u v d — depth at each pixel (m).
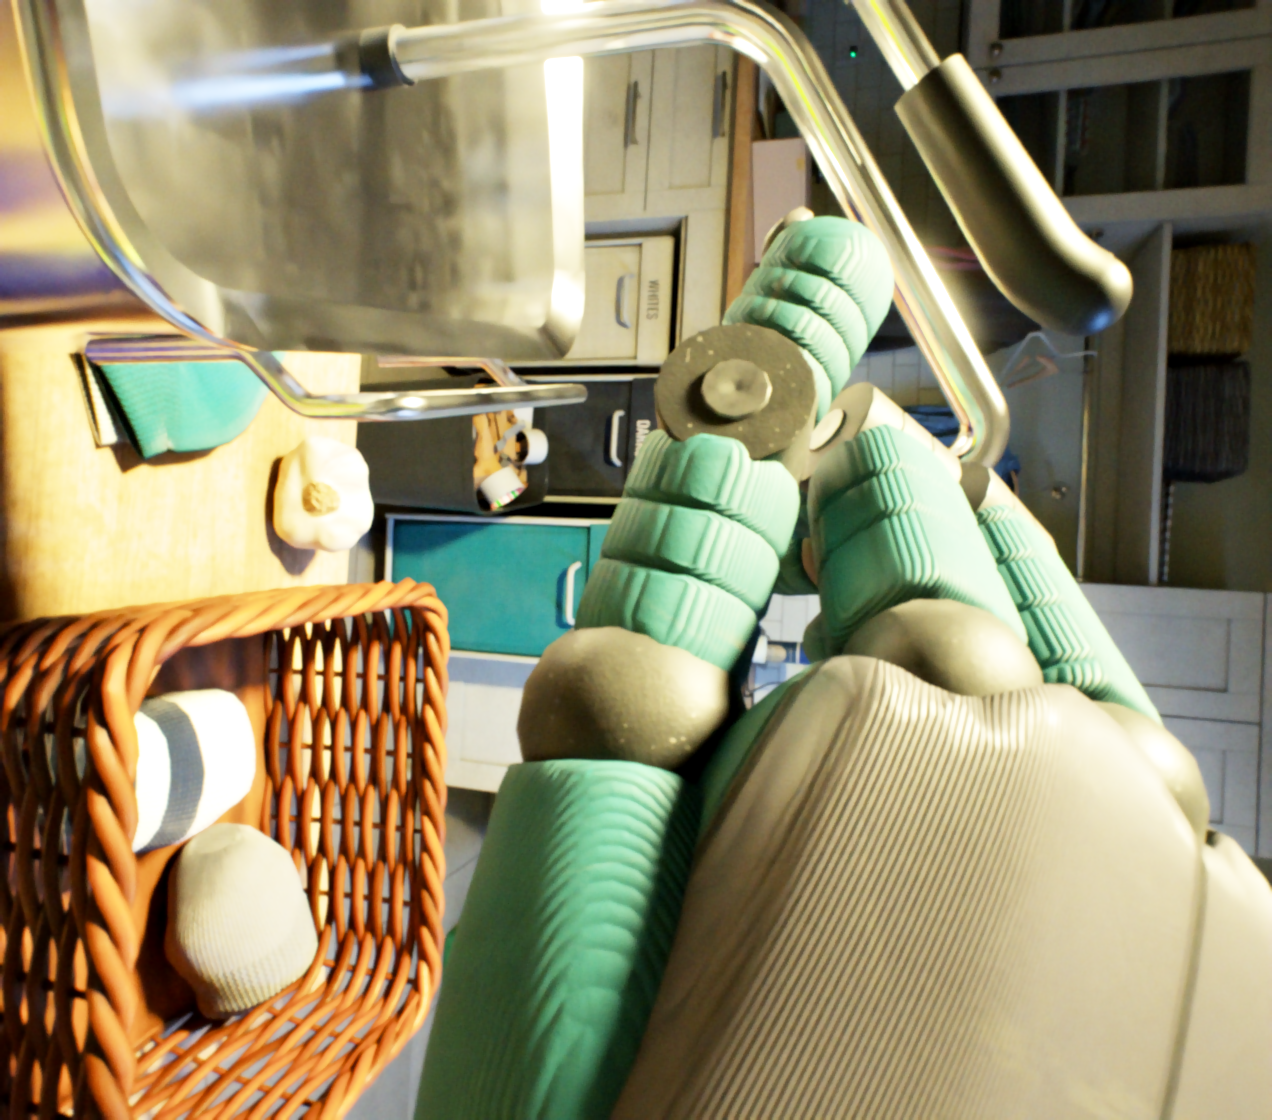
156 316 0.123
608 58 2.178
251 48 0.150
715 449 0.079
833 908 0.053
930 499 0.081
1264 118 2.012
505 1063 0.056
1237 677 1.982
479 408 0.164
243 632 0.308
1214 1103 0.059
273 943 0.398
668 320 2.164
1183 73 2.064
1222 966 0.062
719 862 0.060
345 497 0.475
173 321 0.116
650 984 0.056
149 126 0.130
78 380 0.359
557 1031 0.055
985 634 0.064
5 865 0.274
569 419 2.203
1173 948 0.059
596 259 2.230
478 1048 0.057
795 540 0.139
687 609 0.074
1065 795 0.056
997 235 0.141
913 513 0.077
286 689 0.468
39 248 0.112
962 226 0.147
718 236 2.071
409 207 0.203
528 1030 0.056
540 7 0.242
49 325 0.132
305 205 0.166
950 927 0.052
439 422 1.587
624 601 0.075
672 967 0.057
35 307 0.125
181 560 0.418
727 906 0.056
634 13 0.165
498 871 0.065
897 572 0.071
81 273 0.114
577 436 2.194
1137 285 2.259
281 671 0.470
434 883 0.456
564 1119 0.053
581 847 0.062
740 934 0.054
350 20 0.177
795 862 0.055
